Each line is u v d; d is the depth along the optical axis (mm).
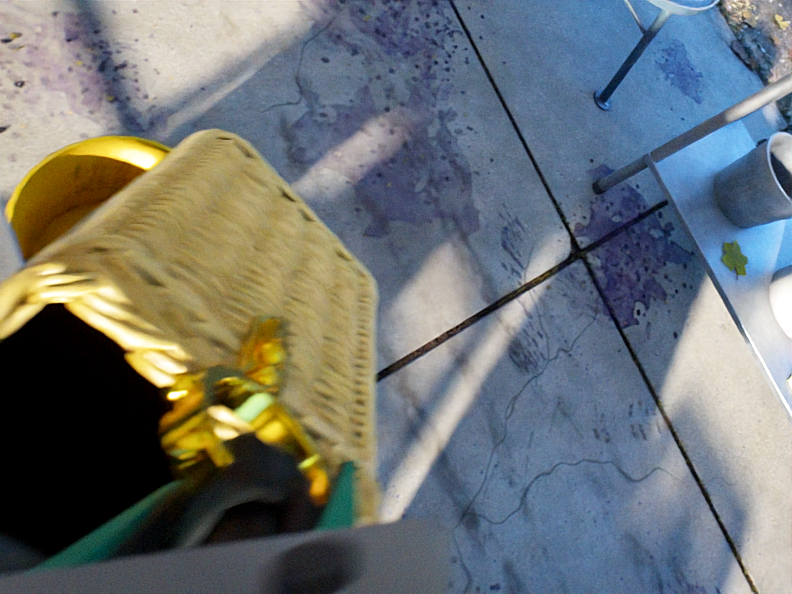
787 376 1853
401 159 1758
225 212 229
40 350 288
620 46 2542
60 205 1221
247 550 55
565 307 1854
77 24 1433
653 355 1960
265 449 126
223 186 243
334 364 223
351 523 100
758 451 2032
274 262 238
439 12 2073
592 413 1752
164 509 117
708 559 1759
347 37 1830
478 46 2106
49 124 1320
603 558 1592
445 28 2058
